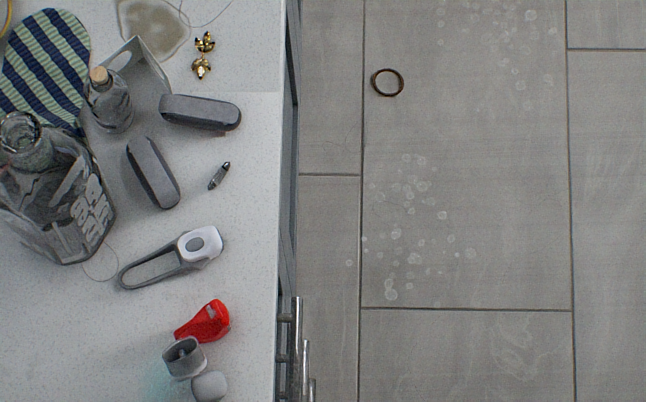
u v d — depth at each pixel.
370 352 2.464
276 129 1.611
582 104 2.578
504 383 2.446
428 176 2.546
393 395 2.444
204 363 1.529
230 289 1.563
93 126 1.616
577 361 2.453
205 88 1.626
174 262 1.572
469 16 2.626
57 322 1.557
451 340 2.467
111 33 1.646
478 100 2.582
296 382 1.648
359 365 2.461
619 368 2.449
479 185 2.540
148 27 1.647
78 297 1.564
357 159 2.557
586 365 2.451
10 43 1.639
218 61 1.634
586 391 2.439
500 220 2.522
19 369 1.544
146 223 1.585
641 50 2.604
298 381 1.649
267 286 1.563
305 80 2.599
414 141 2.564
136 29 1.646
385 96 2.588
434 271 2.500
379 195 2.539
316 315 2.484
